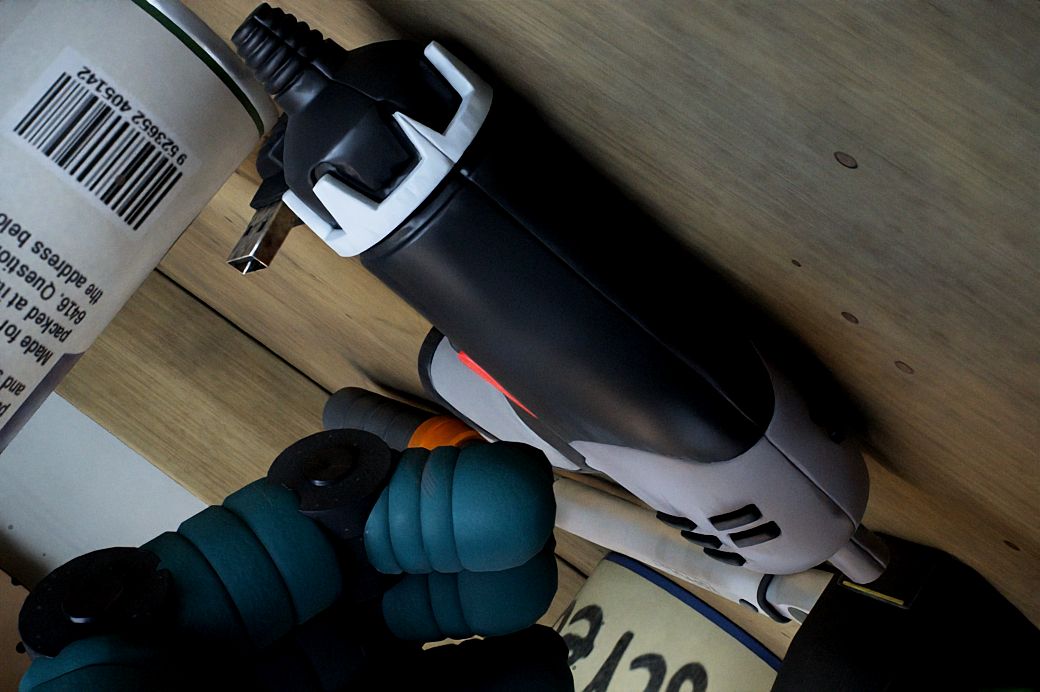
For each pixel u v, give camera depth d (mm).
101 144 258
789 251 180
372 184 181
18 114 253
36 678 124
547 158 192
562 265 188
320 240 381
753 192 171
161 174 267
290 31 182
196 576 133
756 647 517
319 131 181
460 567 144
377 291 393
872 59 128
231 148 280
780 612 343
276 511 139
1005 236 141
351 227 184
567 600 711
